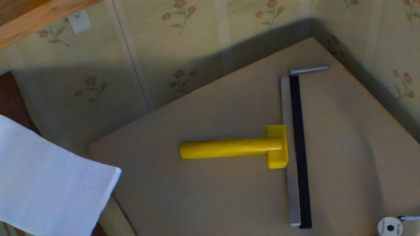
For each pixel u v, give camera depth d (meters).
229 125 0.698
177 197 0.655
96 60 0.664
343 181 0.659
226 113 0.706
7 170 0.365
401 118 0.746
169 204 0.652
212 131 0.694
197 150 0.660
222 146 0.659
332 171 0.665
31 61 0.605
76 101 0.707
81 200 0.390
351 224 0.634
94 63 0.667
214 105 0.712
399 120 0.754
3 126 0.358
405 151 0.675
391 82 0.718
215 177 0.666
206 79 0.815
